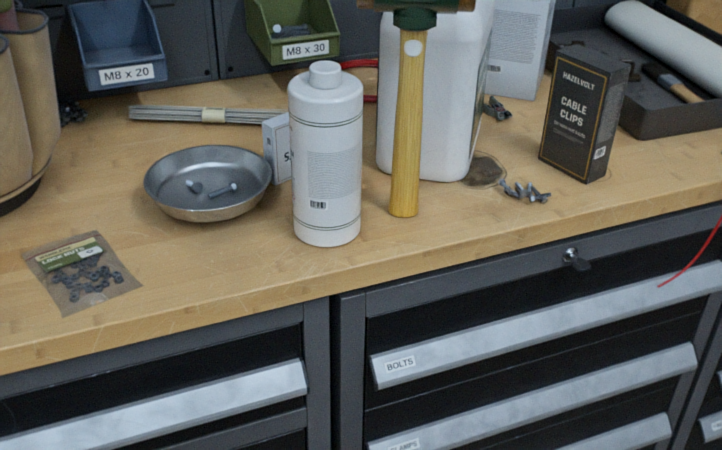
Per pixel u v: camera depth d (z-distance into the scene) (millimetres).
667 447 1475
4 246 900
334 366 1015
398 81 869
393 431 1104
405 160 916
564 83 1003
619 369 1224
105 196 990
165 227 938
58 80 1174
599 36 1459
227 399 913
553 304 1084
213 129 1140
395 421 1093
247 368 926
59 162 1055
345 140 834
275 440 1018
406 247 915
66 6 1121
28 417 842
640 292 1122
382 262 896
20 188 934
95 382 850
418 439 1112
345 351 973
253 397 922
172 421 892
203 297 835
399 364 1001
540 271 1032
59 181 1016
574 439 1308
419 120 890
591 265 1068
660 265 1129
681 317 1227
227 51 1251
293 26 1227
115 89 1215
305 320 917
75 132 1124
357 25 1313
